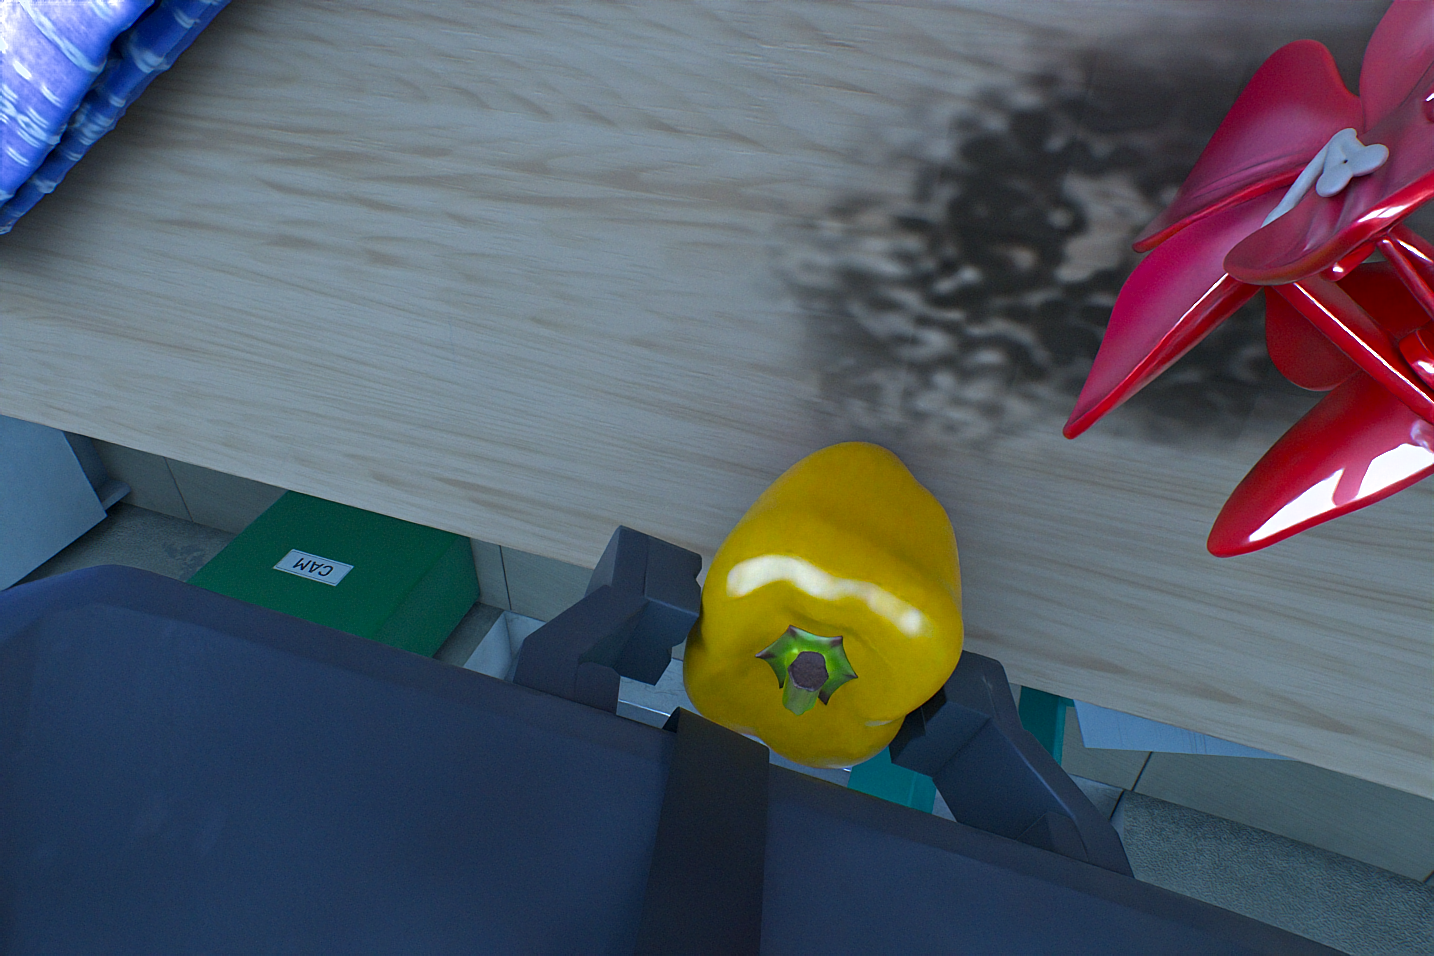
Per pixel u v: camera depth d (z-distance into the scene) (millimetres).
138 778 85
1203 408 160
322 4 171
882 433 184
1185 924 126
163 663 94
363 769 94
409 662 107
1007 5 134
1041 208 149
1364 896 1275
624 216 175
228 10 178
